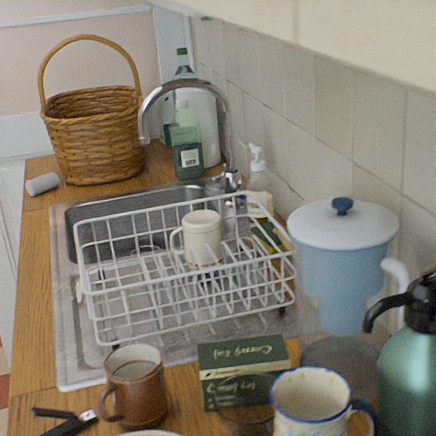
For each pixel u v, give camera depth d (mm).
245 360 831
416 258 857
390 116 854
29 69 2012
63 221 1491
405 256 886
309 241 736
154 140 2054
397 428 658
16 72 2007
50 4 1950
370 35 243
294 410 737
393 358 644
